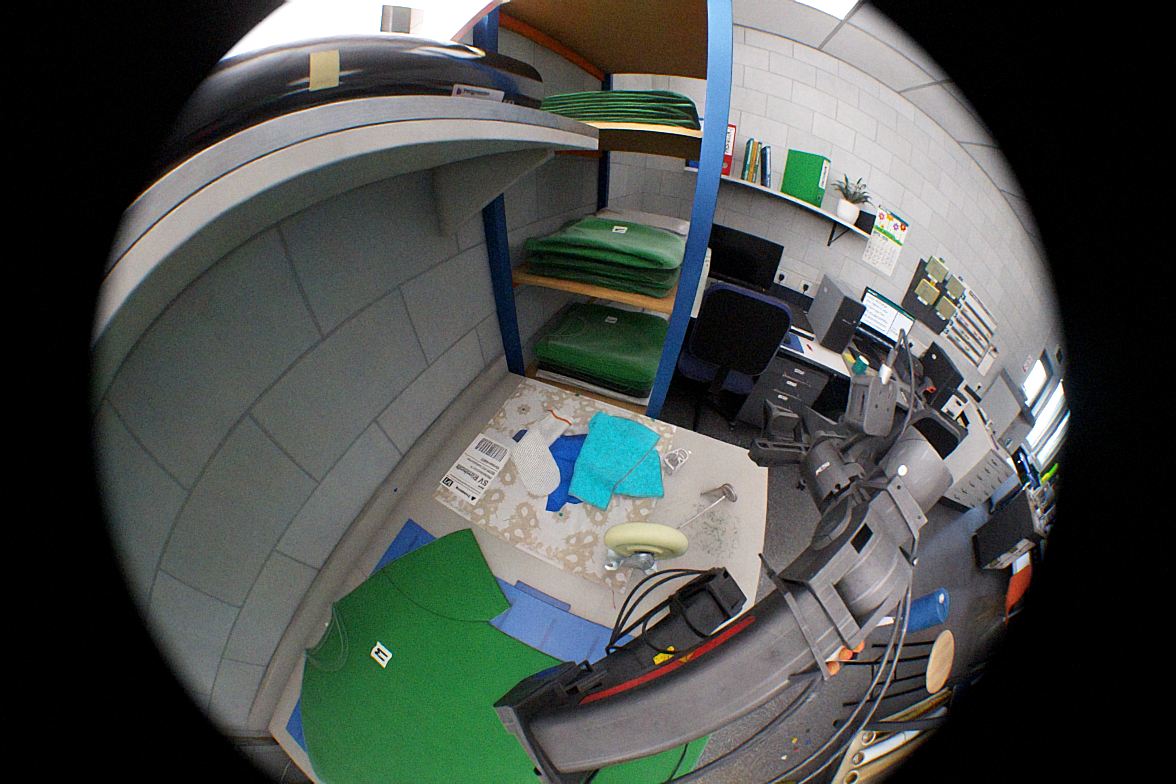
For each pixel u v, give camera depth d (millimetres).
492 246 534
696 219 352
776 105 739
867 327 1164
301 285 225
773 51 436
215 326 121
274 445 234
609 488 511
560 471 556
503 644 323
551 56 356
